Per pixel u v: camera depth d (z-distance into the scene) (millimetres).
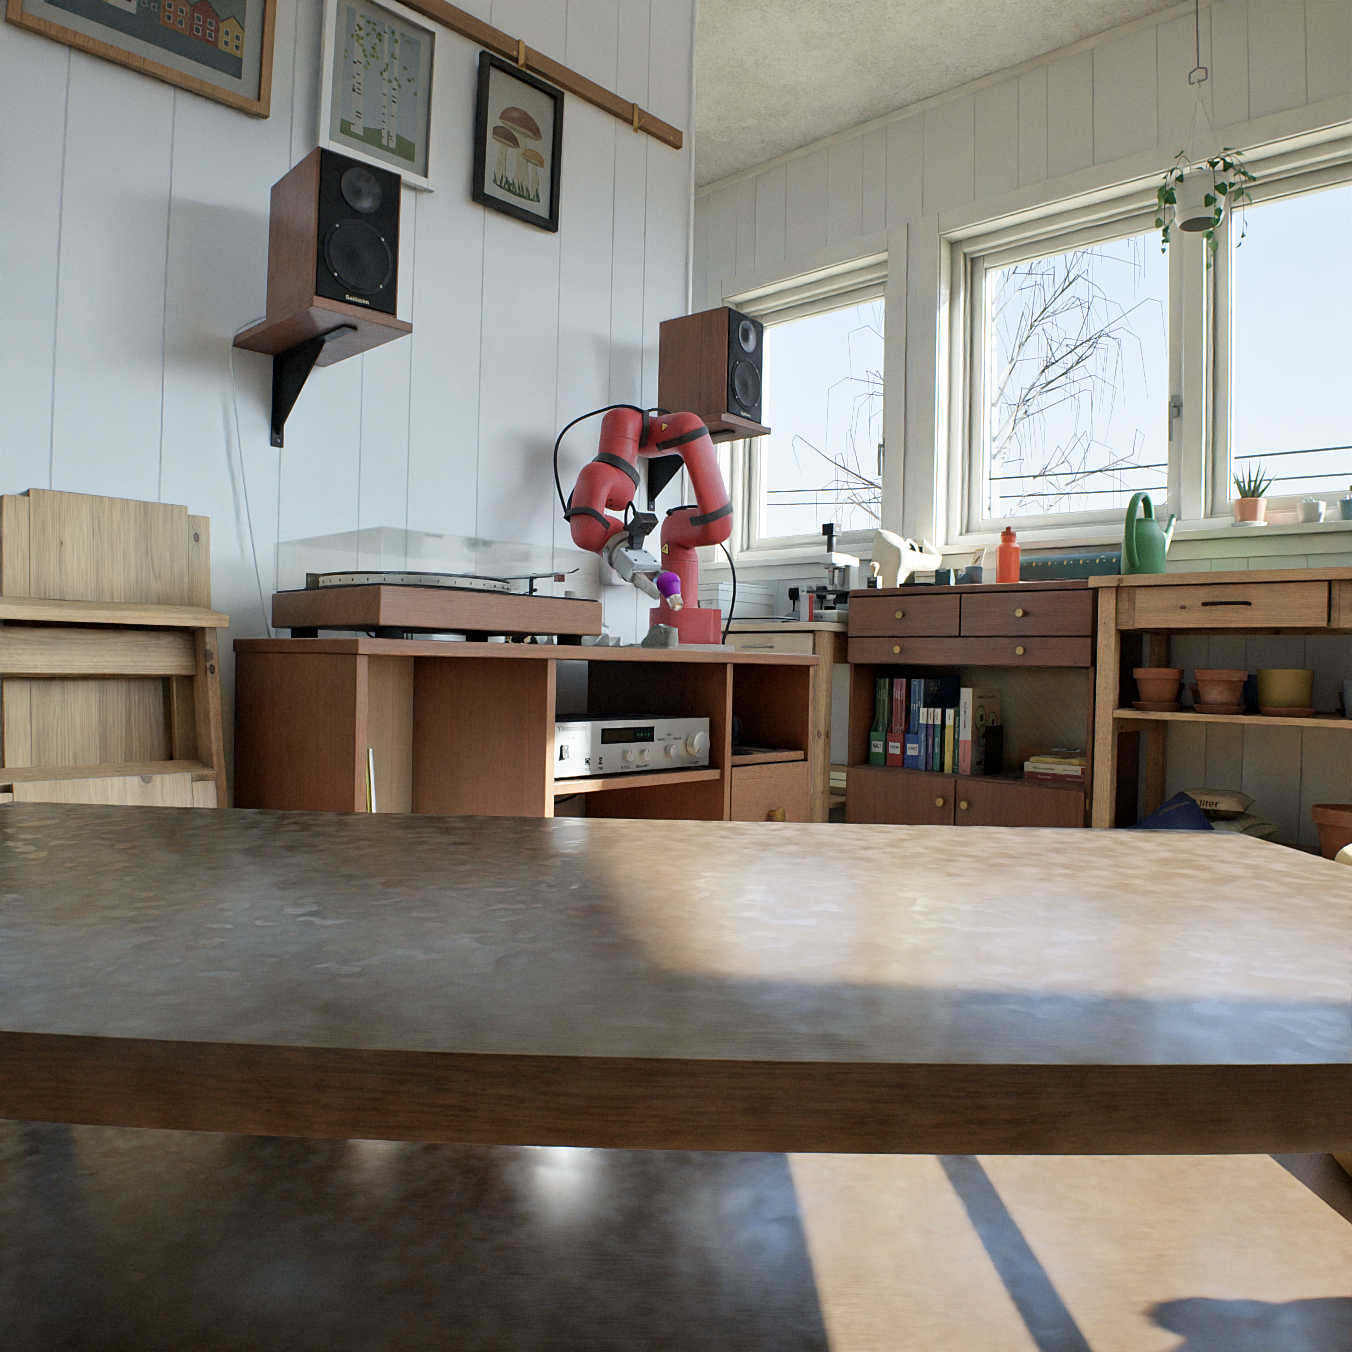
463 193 1986
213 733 1507
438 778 1844
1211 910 638
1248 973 501
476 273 2015
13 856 720
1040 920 608
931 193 3546
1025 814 2883
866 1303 675
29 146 1434
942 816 3064
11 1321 620
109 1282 668
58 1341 604
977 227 3437
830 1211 795
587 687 2260
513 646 1569
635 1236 754
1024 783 2906
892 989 472
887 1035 412
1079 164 3179
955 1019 432
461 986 463
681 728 1903
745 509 4266
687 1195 817
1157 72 3007
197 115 1609
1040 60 3242
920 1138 383
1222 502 3014
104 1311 637
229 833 846
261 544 1716
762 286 4065
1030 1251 738
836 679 3825
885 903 648
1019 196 3307
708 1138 384
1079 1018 434
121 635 1474
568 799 2191
